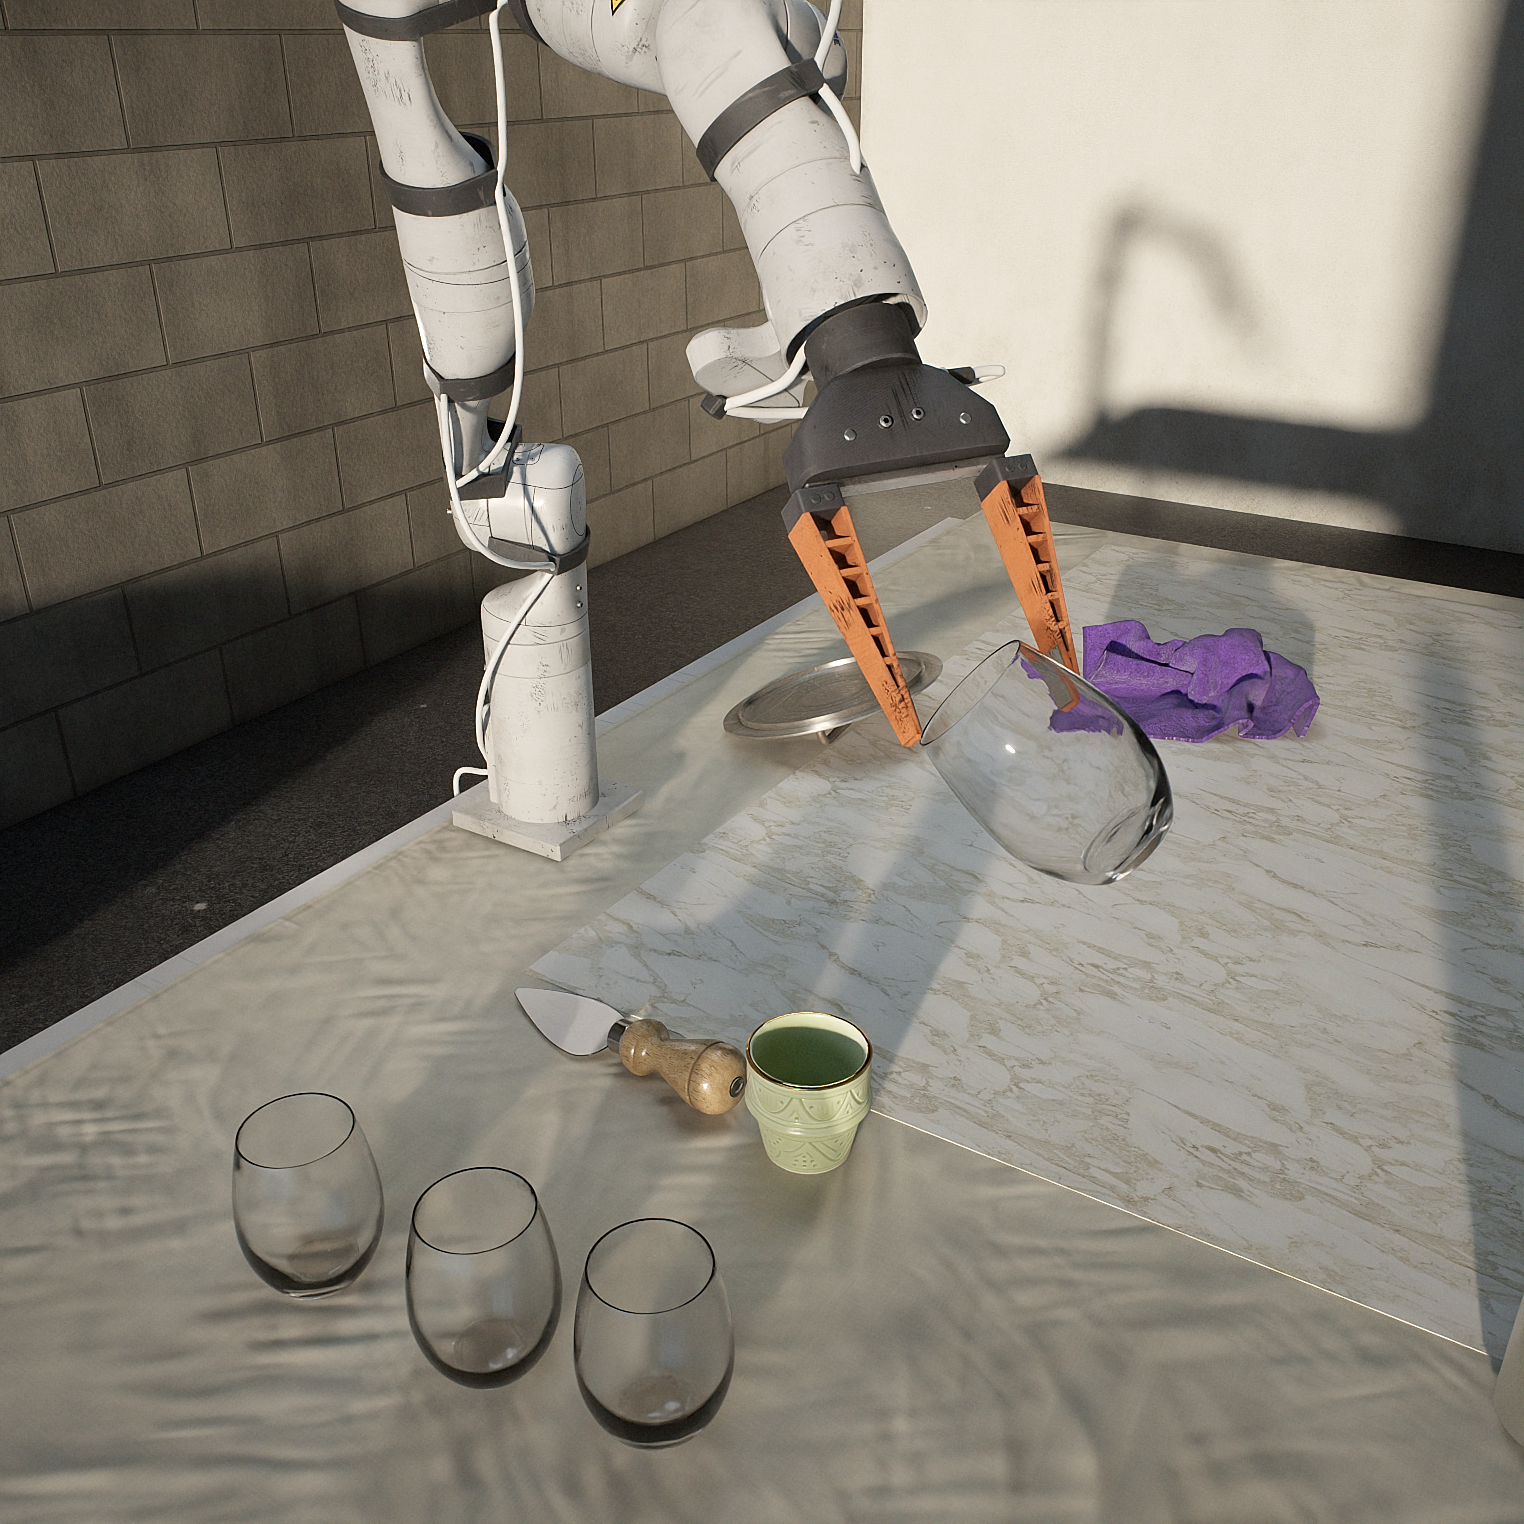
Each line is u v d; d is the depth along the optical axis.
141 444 2.940
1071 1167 0.938
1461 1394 0.781
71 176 2.690
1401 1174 0.930
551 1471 0.742
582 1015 1.063
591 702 1.310
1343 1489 0.730
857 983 1.121
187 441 3.028
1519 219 4.032
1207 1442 0.755
